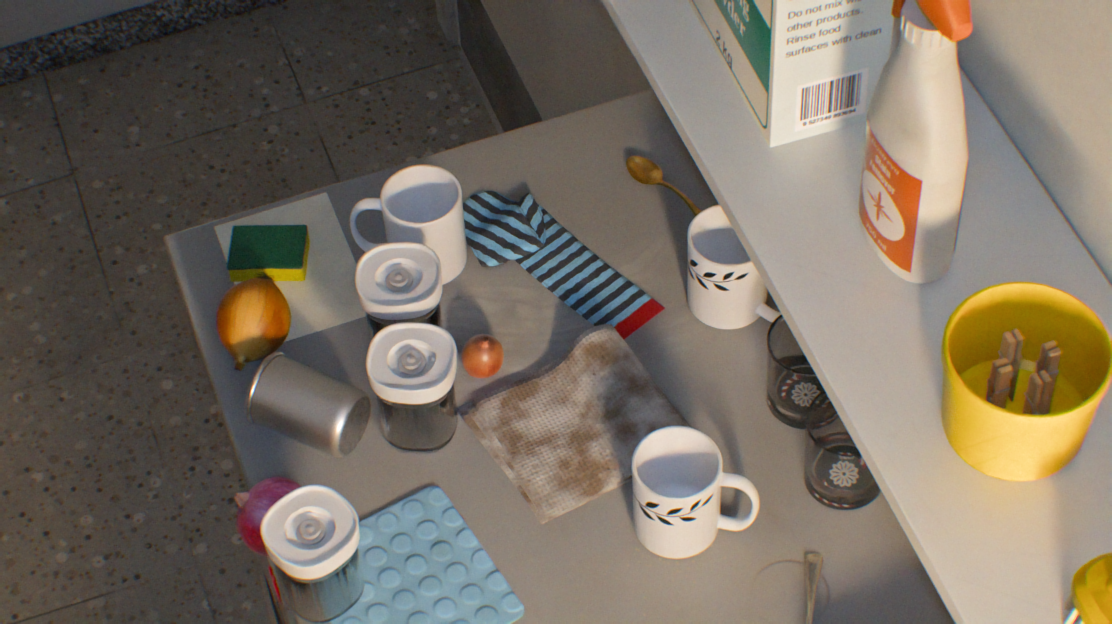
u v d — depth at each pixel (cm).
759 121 176.5
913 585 203.8
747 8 171.3
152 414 332.9
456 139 366.5
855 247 169.0
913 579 204.2
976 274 166.9
